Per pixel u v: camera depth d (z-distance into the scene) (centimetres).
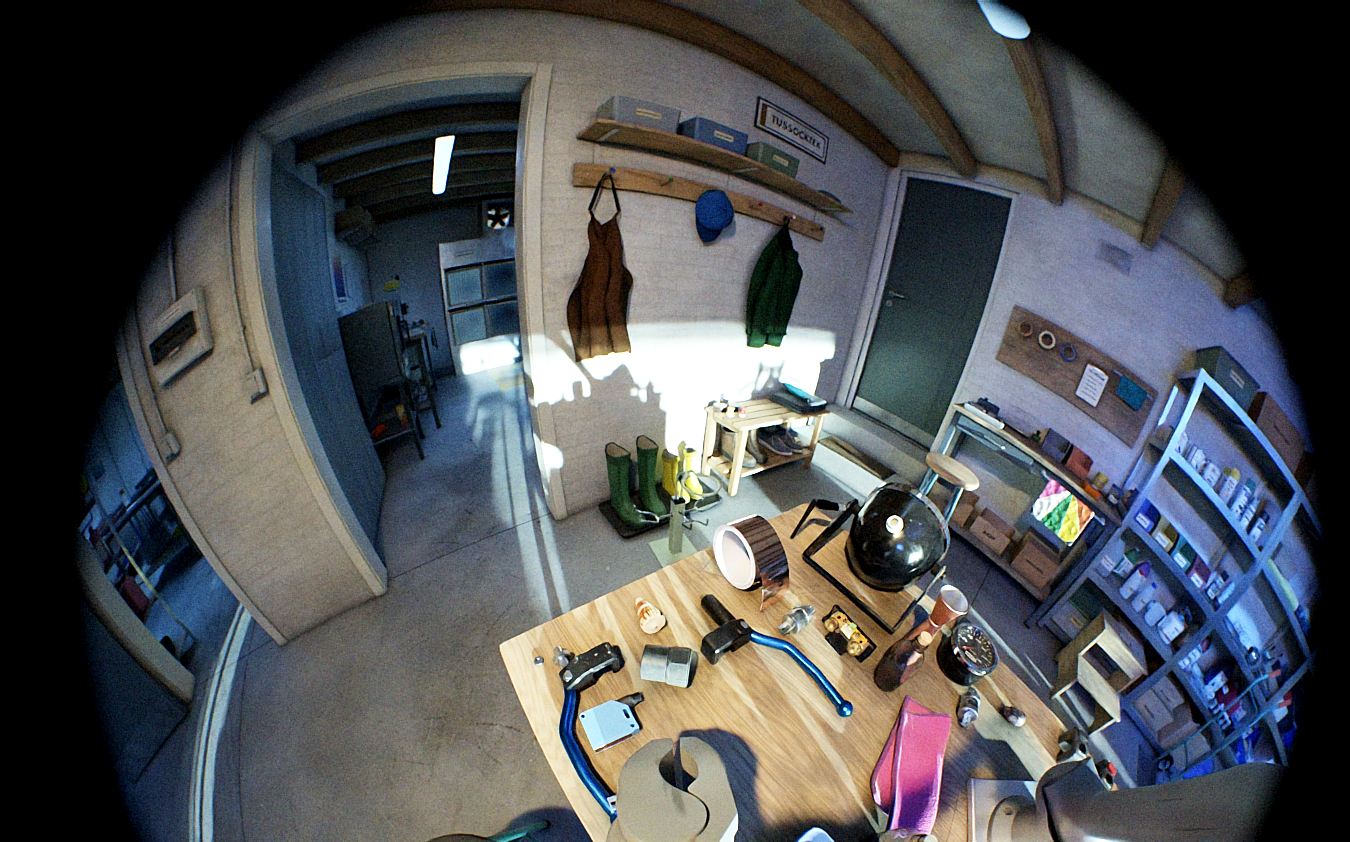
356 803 66.8
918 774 30.3
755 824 28.2
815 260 164.2
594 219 91.3
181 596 77.7
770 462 214.9
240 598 70.3
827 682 38.4
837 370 247.7
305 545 91.1
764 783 31.3
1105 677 109.7
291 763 64.1
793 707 37.7
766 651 42.9
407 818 70.6
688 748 22.0
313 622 106.9
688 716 36.0
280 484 72.4
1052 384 129.0
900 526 43.5
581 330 120.6
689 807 15.4
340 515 98.4
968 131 59.9
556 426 147.0
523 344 122.3
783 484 226.7
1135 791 8.7
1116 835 8.4
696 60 50.7
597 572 156.0
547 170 70.6
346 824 60.1
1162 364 60.8
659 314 140.5
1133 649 89.1
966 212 116.1
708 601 45.0
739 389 201.6
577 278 108.6
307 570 95.8
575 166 73.5
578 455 164.2
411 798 75.7
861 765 32.7
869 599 50.8
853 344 234.1
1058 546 160.5
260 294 32.3
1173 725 70.1
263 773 54.4
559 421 146.4
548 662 38.6
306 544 91.3
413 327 234.8
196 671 58.8
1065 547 154.1
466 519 173.3
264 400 53.6
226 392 38.9
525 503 187.4
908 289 180.6
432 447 232.2
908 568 44.5
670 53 45.2
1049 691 122.5
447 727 96.4
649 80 54.5
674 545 164.4
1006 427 148.3
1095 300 81.1
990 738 34.2
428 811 74.7
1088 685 100.0
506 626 129.8
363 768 76.3
